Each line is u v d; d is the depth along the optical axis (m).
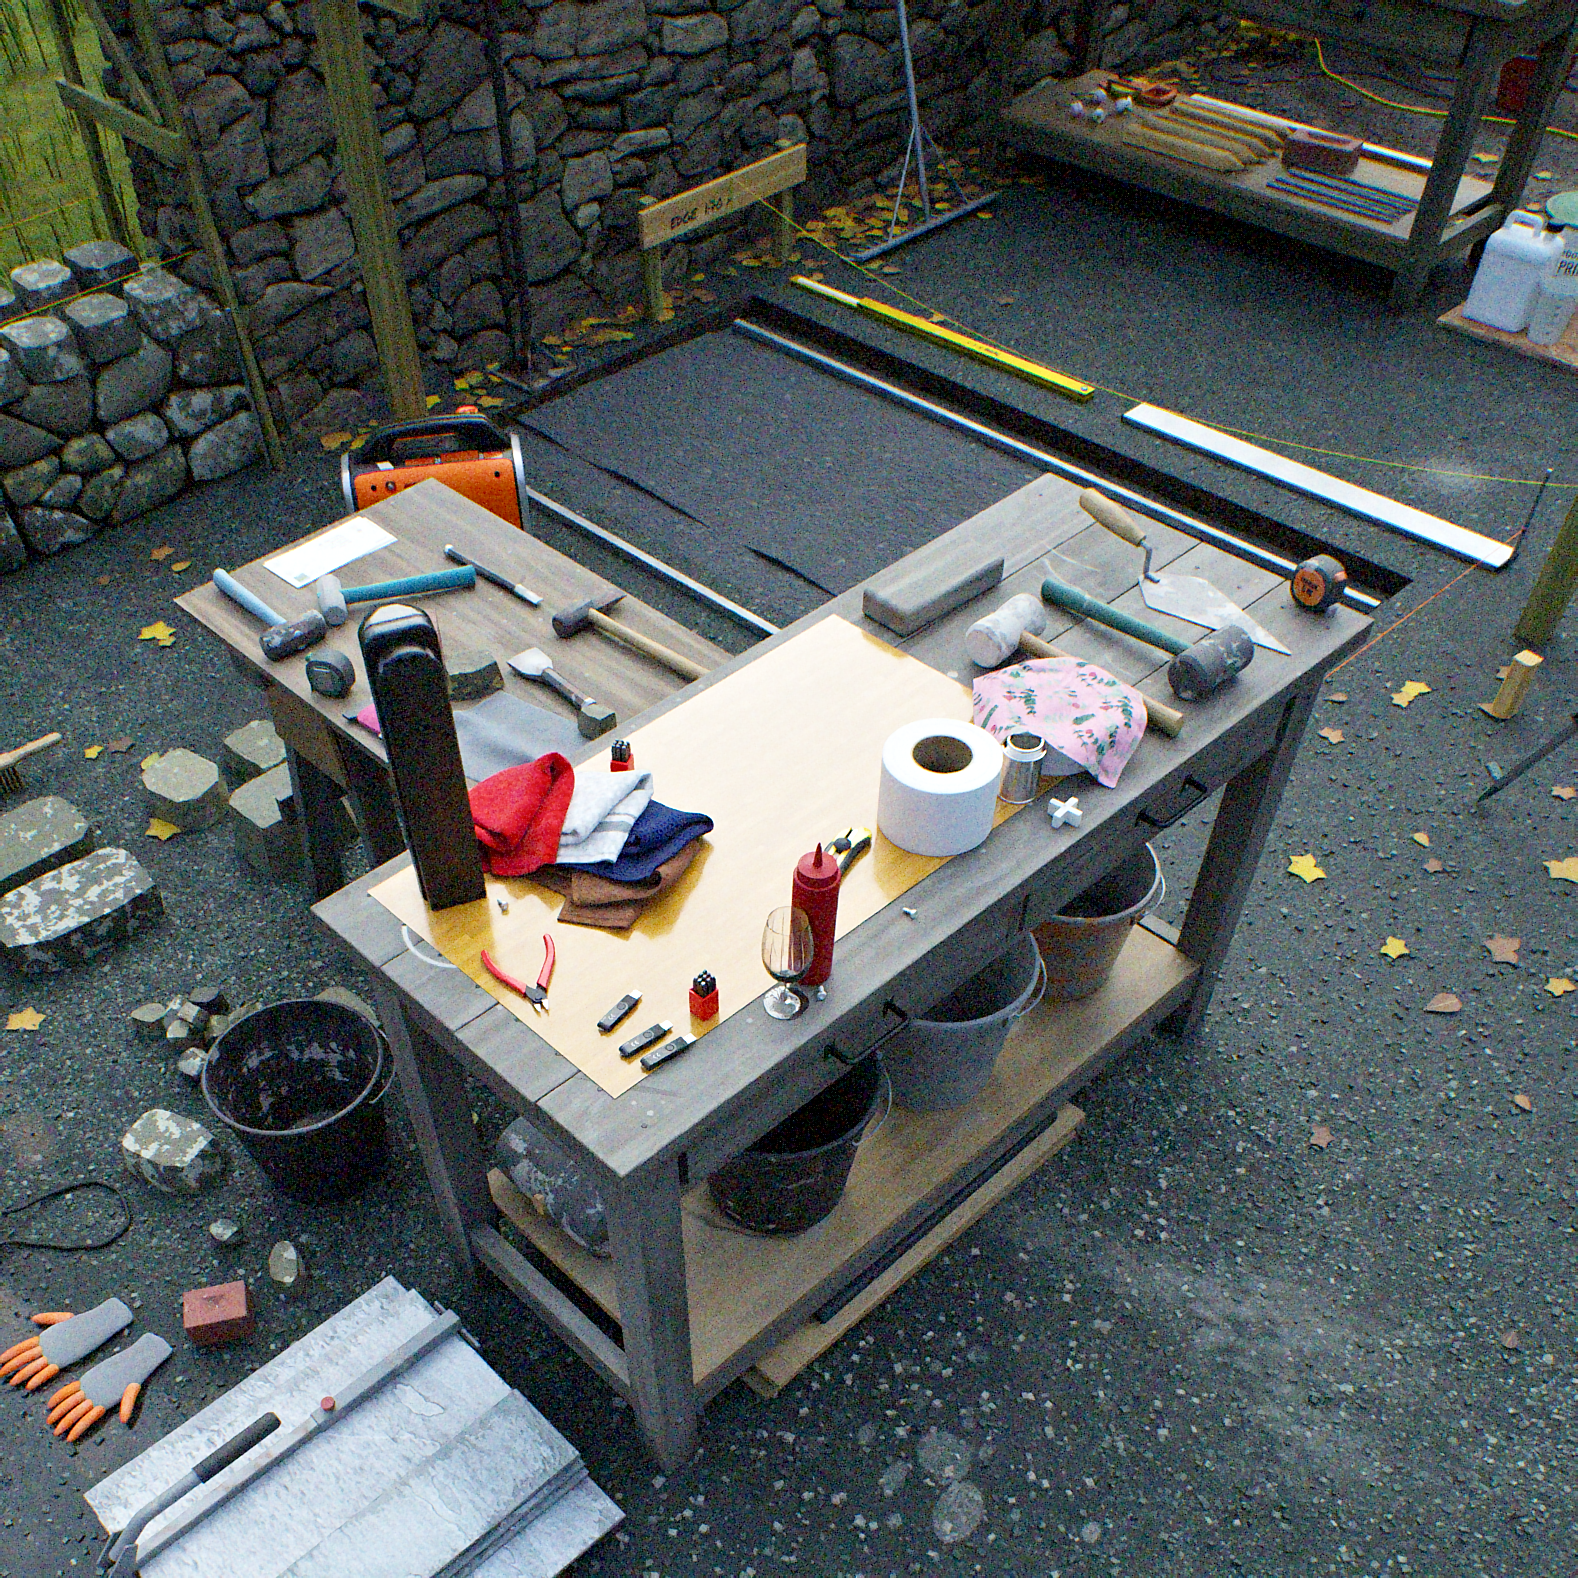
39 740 3.514
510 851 1.982
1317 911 3.121
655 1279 1.960
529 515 3.820
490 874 1.987
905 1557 2.320
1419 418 4.282
